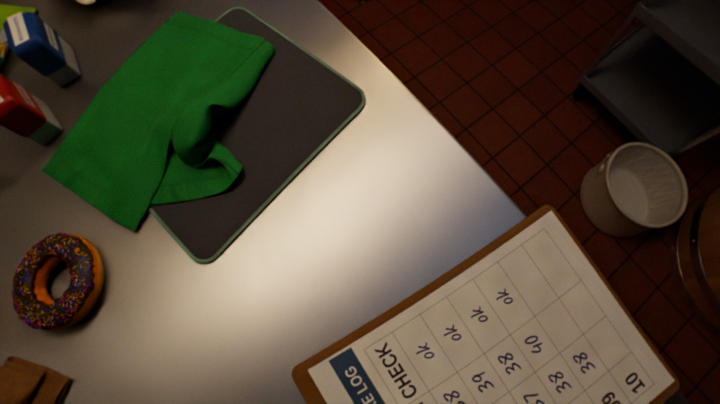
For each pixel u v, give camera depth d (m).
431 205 0.395
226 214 0.395
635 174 1.310
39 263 0.359
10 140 0.442
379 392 0.333
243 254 0.385
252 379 0.346
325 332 0.358
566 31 1.553
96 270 0.362
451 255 0.377
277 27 0.477
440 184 0.401
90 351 0.356
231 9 0.487
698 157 1.345
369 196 0.400
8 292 0.378
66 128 0.443
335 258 0.381
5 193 0.417
